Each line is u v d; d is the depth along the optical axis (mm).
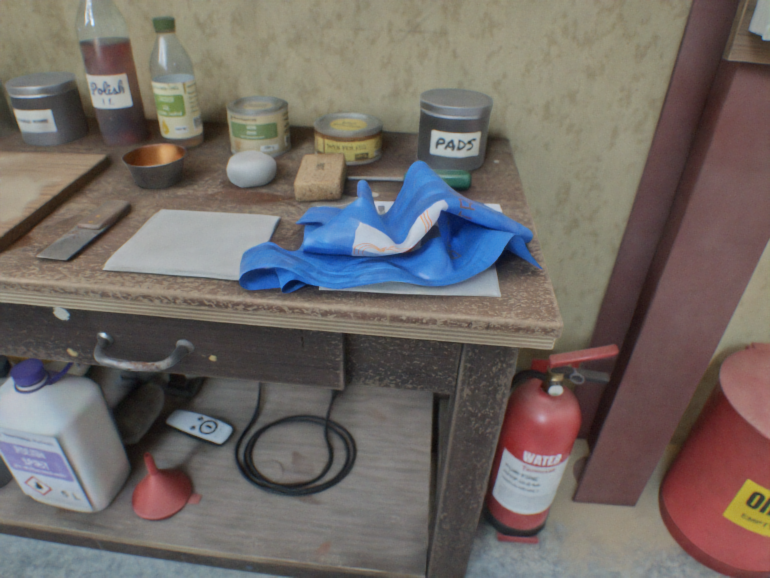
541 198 1044
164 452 1077
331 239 568
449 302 547
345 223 564
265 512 974
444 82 939
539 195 1041
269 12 900
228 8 902
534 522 1144
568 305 1179
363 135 825
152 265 579
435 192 573
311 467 1060
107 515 954
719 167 764
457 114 781
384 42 910
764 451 932
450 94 840
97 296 559
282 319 556
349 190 767
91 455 898
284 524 956
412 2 870
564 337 1230
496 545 1161
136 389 1119
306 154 881
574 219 1062
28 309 608
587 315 1189
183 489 986
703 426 1080
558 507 1230
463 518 770
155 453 1074
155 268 574
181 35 934
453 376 623
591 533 1183
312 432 1134
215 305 549
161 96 837
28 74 909
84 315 604
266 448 1095
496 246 569
